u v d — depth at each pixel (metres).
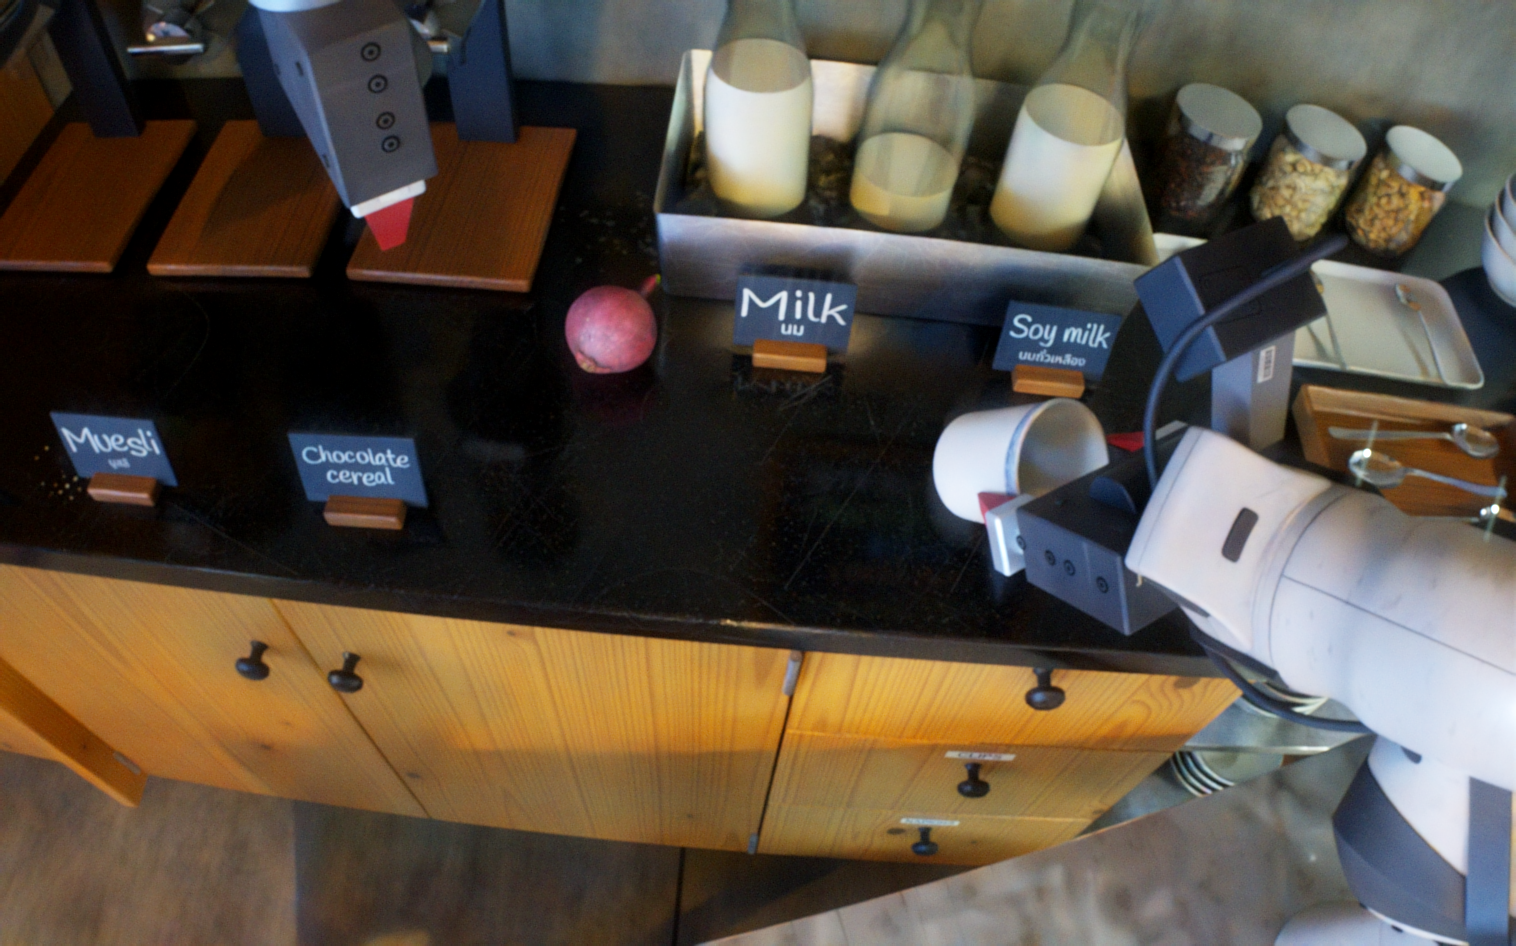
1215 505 0.384
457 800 1.280
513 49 1.038
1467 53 0.919
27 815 1.410
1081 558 0.467
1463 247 1.032
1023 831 1.234
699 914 1.428
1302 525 0.381
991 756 1.011
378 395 0.821
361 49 0.362
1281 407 0.404
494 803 1.275
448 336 0.859
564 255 0.917
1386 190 0.942
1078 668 0.761
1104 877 0.802
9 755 1.459
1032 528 0.498
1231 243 0.381
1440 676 0.313
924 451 0.821
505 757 1.114
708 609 0.735
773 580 0.750
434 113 1.026
